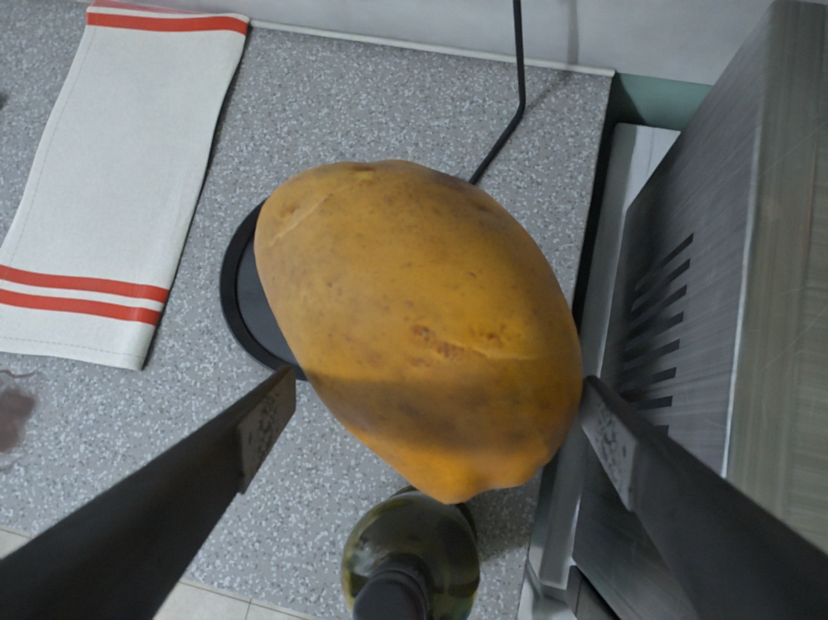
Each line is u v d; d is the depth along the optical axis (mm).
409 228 128
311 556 418
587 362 494
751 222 238
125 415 457
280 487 432
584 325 503
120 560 73
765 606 67
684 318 293
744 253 237
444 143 492
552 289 138
